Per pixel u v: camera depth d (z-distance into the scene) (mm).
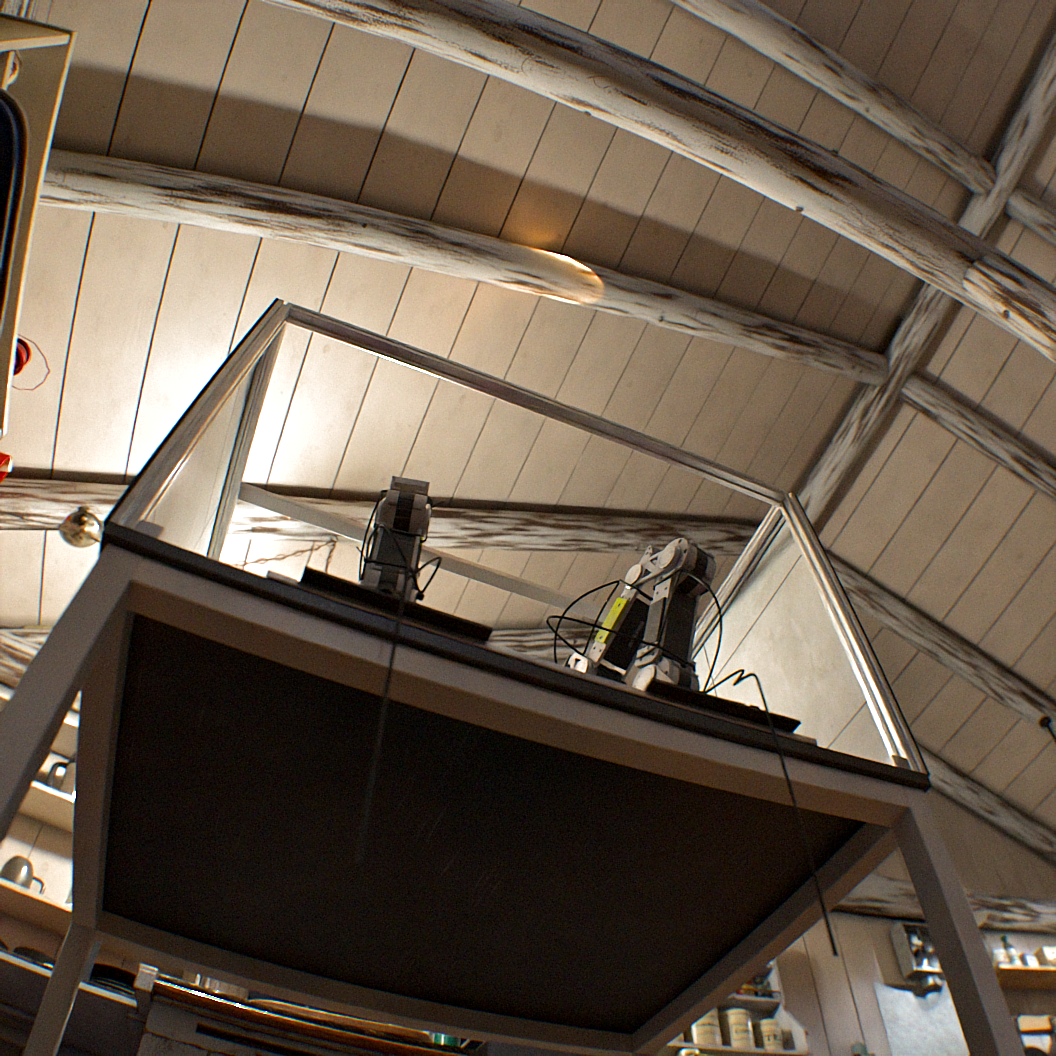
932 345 3574
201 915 1263
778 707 1560
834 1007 2682
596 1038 1439
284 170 2101
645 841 1132
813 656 1509
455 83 2141
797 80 2559
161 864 1189
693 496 3701
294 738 1028
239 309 2298
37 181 1509
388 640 943
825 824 1123
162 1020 1431
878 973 2885
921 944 3009
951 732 4077
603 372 3028
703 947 1293
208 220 1971
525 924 1245
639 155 2520
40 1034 1045
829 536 4068
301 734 1024
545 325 2792
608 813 1098
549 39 1624
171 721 1020
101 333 2149
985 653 3880
